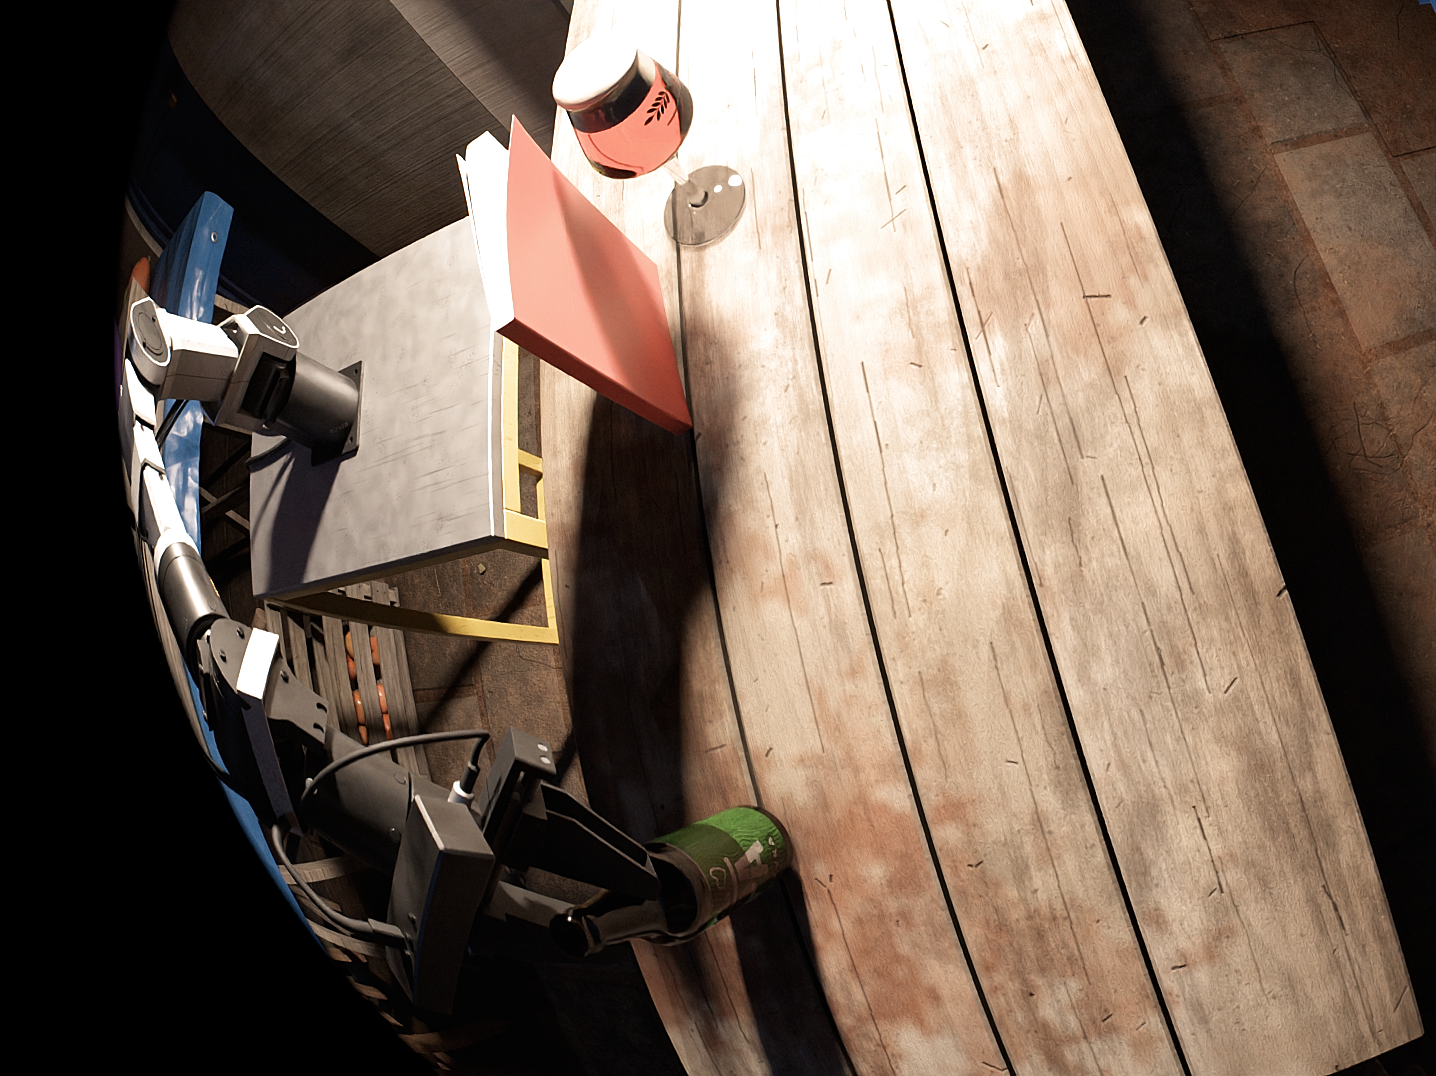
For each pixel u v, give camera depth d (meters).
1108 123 0.624
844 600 0.487
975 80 0.645
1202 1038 0.372
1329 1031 0.368
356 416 0.504
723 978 0.383
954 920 0.414
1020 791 0.440
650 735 0.449
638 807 0.429
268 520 0.467
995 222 0.591
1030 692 0.464
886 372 0.547
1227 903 0.409
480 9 1.023
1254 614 0.480
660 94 0.463
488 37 1.082
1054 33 0.663
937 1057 0.367
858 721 0.457
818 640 0.477
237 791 0.103
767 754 0.447
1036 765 0.446
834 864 0.420
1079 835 0.429
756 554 0.498
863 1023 0.375
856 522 0.507
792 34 0.675
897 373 0.546
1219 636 0.475
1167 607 0.483
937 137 0.623
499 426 0.518
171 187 0.785
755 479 0.518
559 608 0.481
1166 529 0.502
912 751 0.450
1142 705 0.460
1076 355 0.549
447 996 0.142
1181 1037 0.373
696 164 0.622
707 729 0.453
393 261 0.568
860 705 0.461
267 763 0.128
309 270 1.363
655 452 0.527
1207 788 0.439
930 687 0.466
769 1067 0.355
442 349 0.531
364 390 0.518
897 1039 0.371
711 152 0.626
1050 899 0.413
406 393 0.516
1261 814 0.431
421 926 0.142
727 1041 0.361
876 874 0.418
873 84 0.647
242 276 1.209
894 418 0.534
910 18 0.677
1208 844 0.425
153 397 0.170
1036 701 0.462
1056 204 0.596
